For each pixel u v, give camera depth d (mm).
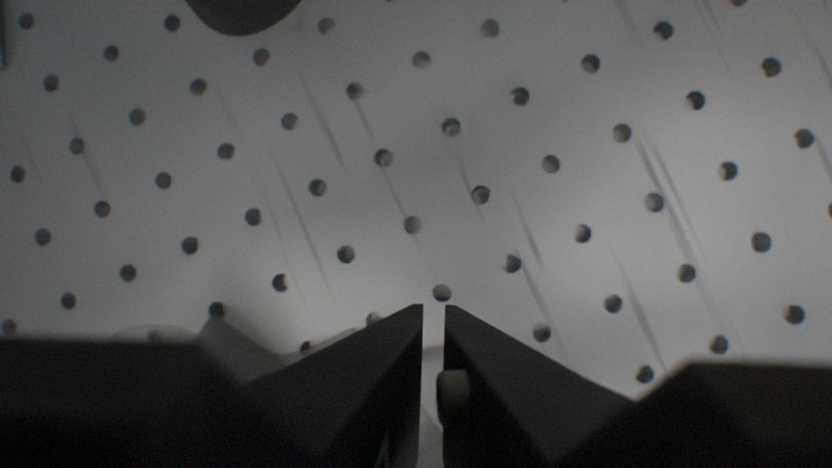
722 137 230
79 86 259
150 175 255
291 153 248
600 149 235
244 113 251
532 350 78
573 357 236
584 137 236
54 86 267
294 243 248
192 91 255
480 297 240
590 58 241
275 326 249
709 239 231
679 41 232
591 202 235
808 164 227
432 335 242
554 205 237
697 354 231
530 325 238
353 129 246
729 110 230
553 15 238
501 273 239
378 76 245
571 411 58
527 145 238
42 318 260
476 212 240
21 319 261
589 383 66
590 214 235
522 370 70
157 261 254
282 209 249
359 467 60
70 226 259
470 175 241
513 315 238
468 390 74
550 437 52
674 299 232
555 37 237
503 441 60
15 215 261
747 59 230
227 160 251
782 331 228
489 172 240
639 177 234
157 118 255
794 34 228
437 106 242
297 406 57
